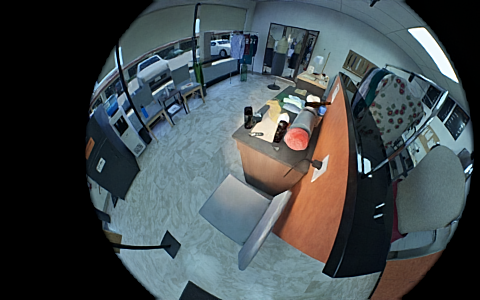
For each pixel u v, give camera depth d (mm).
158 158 1096
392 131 558
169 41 650
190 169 1185
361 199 130
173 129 1461
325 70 2506
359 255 77
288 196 447
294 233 293
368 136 236
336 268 69
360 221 109
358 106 351
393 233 196
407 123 435
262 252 833
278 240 946
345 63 2078
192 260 539
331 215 185
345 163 242
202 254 640
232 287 460
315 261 810
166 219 707
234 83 2725
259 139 646
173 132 1428
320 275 676
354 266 67
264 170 796
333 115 588
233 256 737
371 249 80
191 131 1526
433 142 795
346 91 433
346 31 1382
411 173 237
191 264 497
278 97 970
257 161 740
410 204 175
